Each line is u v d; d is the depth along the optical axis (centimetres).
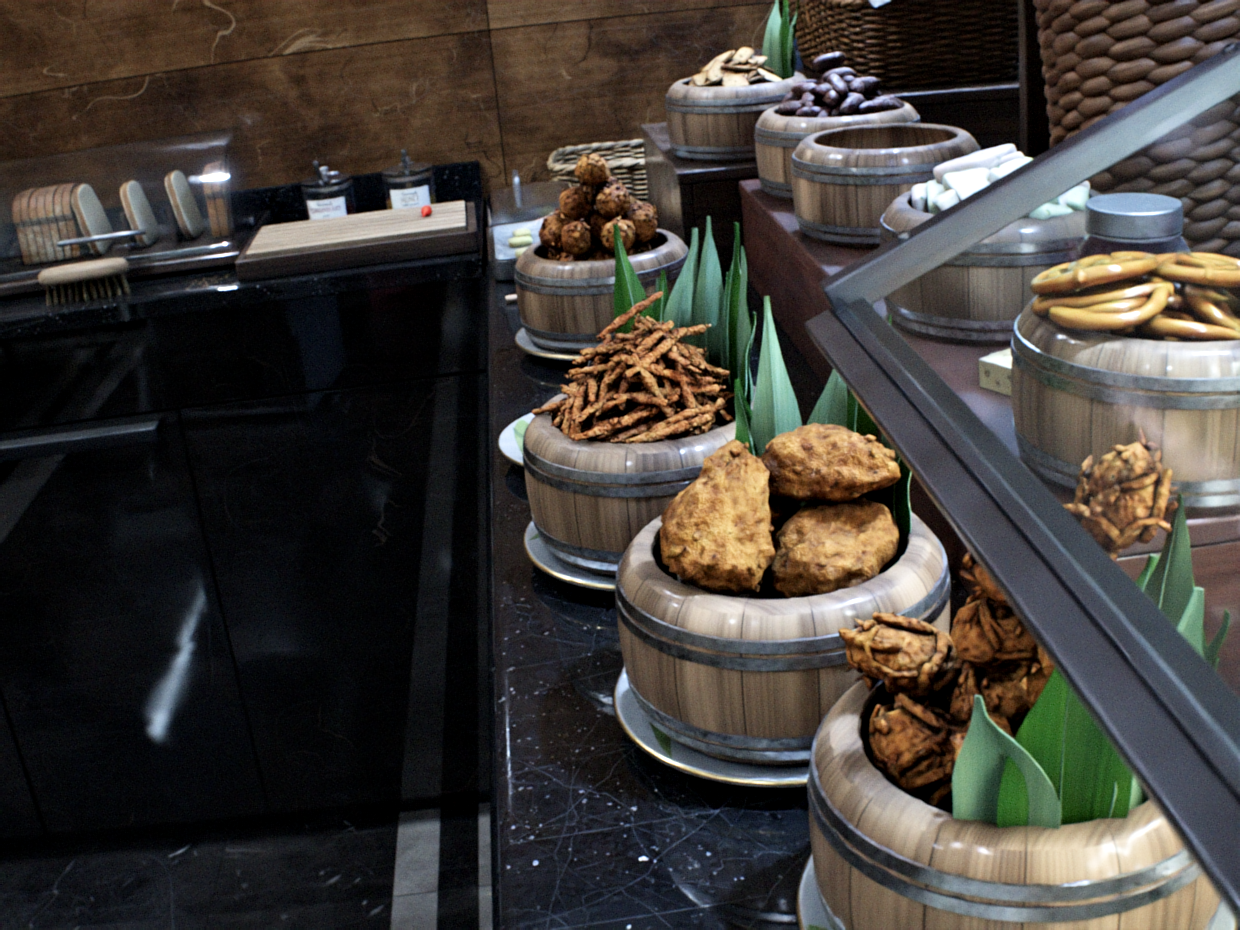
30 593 210.3
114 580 210.8
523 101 231.5
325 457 206.7
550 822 73.4
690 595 72.4
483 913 210.5
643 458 91.8
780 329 150.1
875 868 54.4
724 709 72.0
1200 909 53.5
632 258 140.2
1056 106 122.4
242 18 221.9
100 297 195.9
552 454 94.7
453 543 213.7
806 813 72.1
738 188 167.6
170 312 192.9
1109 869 50.8
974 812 52.8
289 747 224.3
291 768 225.8
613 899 67.1
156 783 224.7
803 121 147.9
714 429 97.3
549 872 69.5
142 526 208.0
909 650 59.8
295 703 221.4
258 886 220.5
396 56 226.8
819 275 126.5
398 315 199.8
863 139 141.8
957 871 52.1
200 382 200.6
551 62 229.6
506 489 115.9
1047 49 120.8
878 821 54.5
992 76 172.6
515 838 72.3
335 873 222.4
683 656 72.0
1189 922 53.2
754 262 162.8
